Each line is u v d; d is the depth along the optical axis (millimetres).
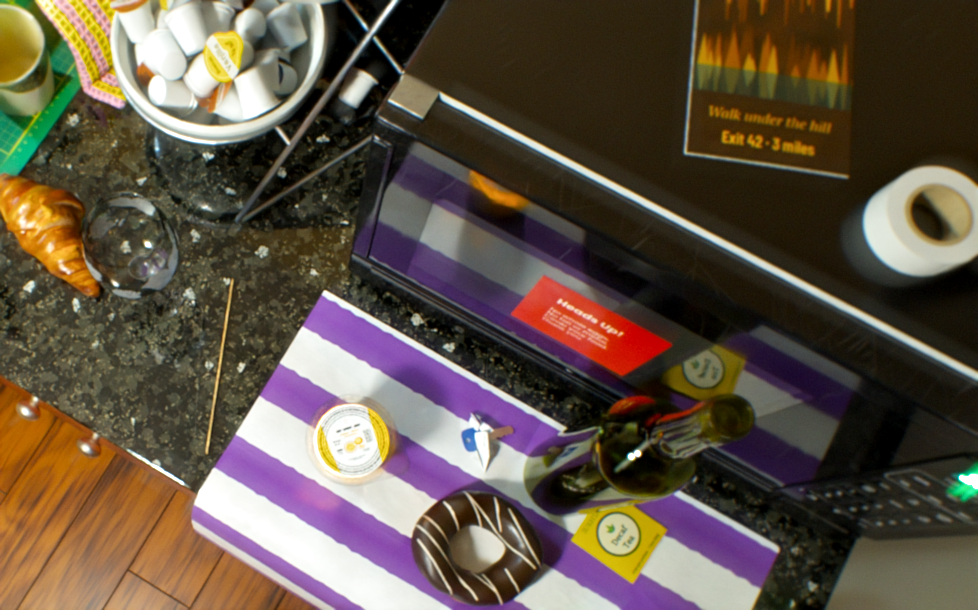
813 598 723
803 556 730
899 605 618
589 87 504
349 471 685
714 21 511
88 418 761
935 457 513
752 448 642
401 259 683
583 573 728
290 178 806
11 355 774
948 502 547
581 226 494
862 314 477
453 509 708
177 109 727
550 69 507
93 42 769
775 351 504
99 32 767
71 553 1618
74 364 771
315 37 735
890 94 501
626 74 506
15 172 808
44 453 1658
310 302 781
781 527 735
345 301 781
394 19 840
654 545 730
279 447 753
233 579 1605
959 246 461
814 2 512
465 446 749
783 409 562
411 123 506
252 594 1599
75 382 768
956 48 507
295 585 774
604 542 730
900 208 466
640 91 503
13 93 766
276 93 725
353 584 726
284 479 746
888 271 479
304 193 803
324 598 756
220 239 795
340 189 804
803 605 722
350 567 726
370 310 779
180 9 671
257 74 680
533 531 704
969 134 496
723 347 533
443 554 699
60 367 771
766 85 501
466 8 516
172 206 802
